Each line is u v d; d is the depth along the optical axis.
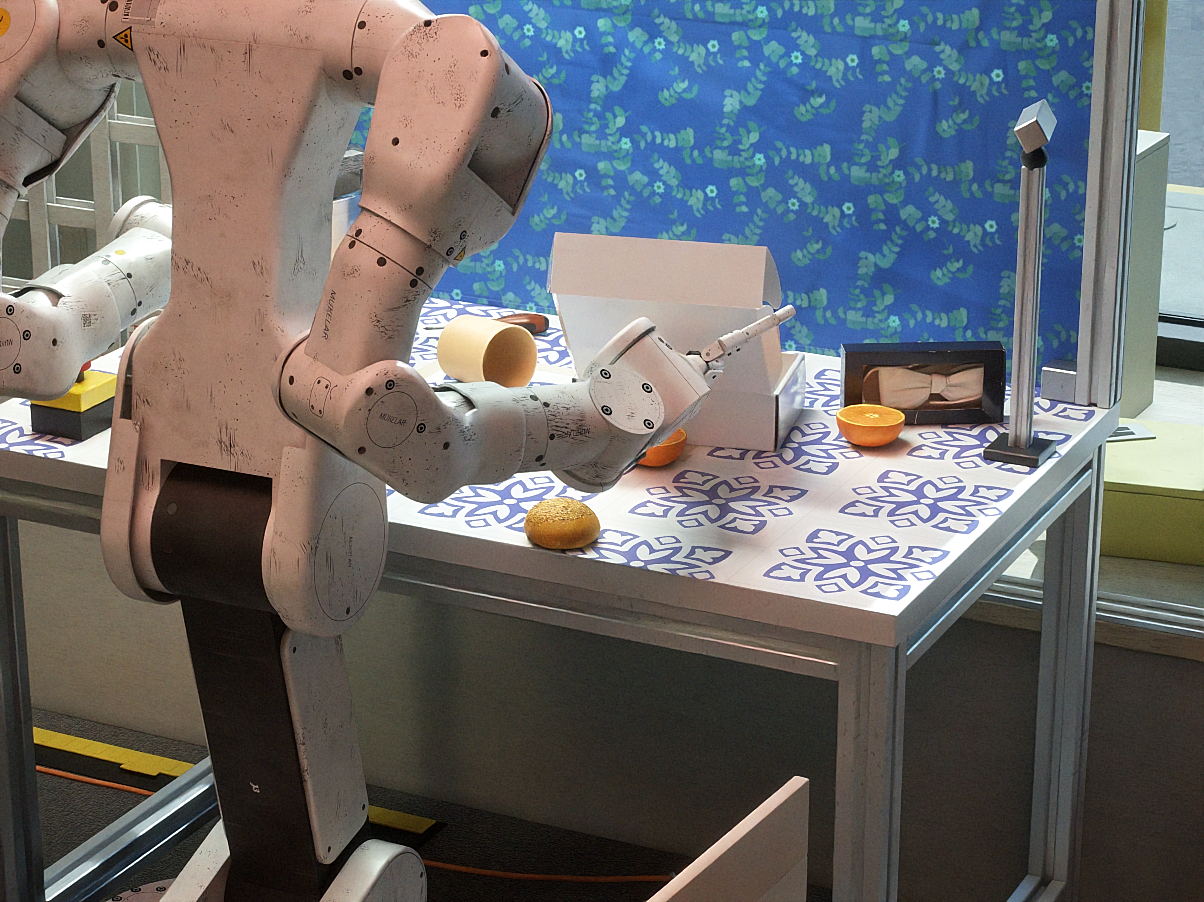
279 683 2.684
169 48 2.553
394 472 2.455
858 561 2.777
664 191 3.399
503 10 3.422
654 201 3.409
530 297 3.525
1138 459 3.751
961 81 3.194
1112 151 3.099
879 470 3.011
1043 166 2.942
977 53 3.176
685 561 2.778
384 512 2.683
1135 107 3.104
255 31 2.515
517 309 3.538
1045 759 3.334
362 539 2.653
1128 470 3.713
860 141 3.269
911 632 2.731
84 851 3.442
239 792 2.782
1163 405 4.260
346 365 2.429
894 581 2.730
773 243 3.357
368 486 2.648
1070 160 3.165
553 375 3.302
